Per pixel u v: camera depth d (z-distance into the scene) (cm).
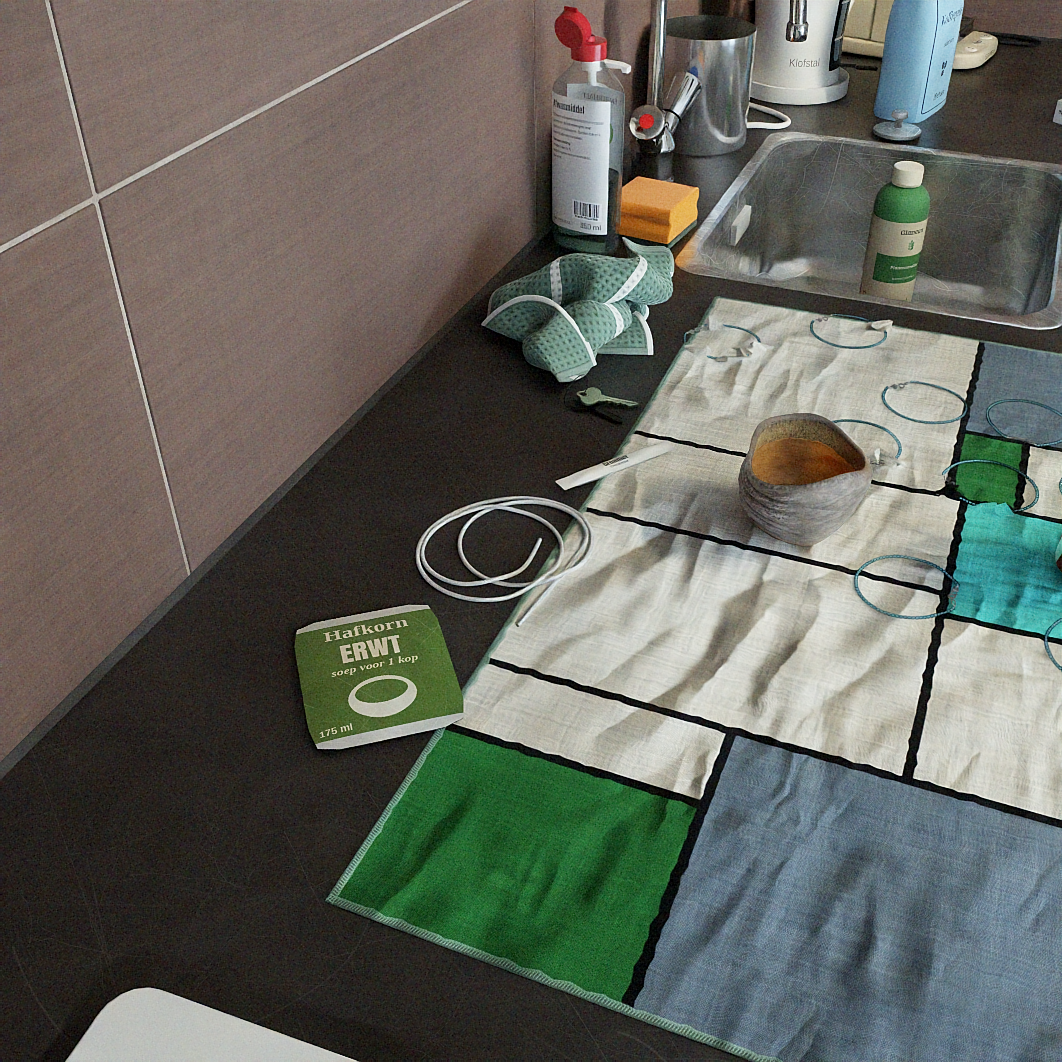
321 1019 51.6
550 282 100.9
